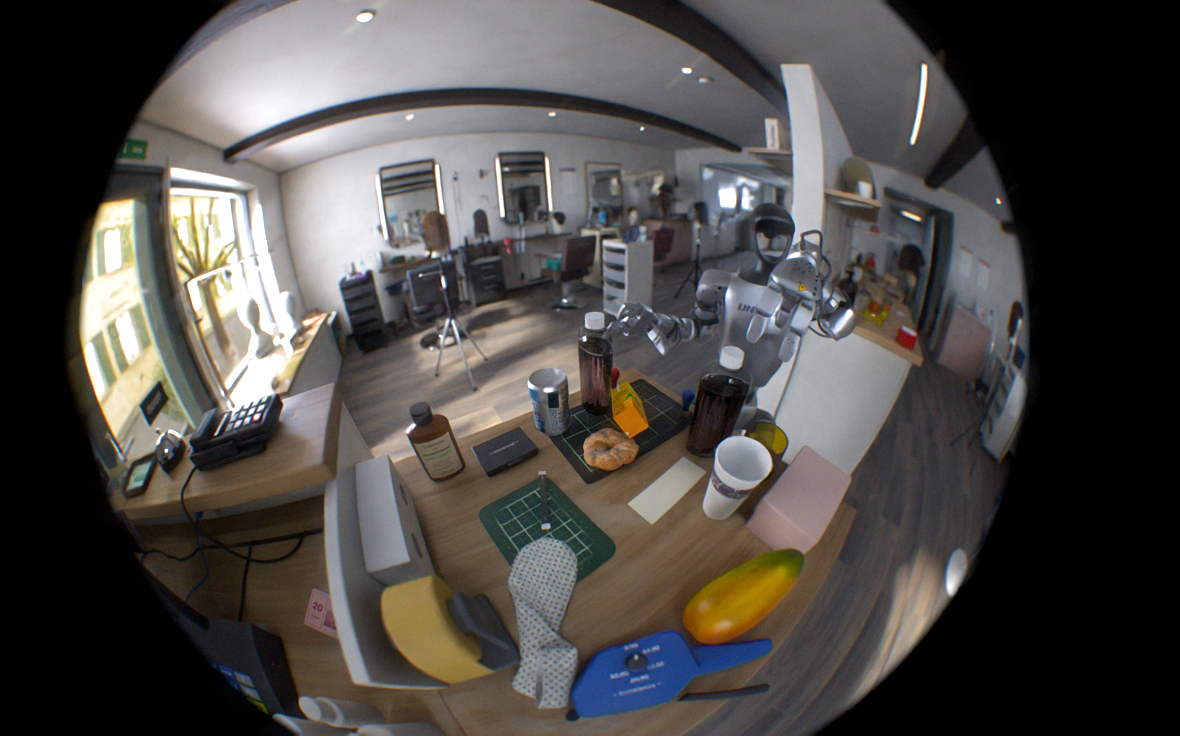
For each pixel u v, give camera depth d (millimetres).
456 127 2822
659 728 80
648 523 356
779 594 155
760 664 118
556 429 524
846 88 721
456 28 862
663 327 734
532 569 299
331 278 2966
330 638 155
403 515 286
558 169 4002
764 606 152
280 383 1289
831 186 858
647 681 133
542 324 3240
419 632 122
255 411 243
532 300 3985
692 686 126
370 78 1118
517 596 252
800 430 1163
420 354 2807
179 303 610
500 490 432
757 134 2729
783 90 1203
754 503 343
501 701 134
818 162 728
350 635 101
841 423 934
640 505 386
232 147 880
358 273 2867
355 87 1152
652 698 112
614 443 478
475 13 757
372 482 306
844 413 917
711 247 5744
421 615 135
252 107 660
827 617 406
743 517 327
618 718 106
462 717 104
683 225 5141
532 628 214
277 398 283
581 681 145
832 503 232
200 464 159
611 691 129
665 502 383
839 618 360
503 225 3938
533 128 3393
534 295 4174
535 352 2689
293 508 342
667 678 131
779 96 1255
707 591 197
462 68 1371
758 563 193
